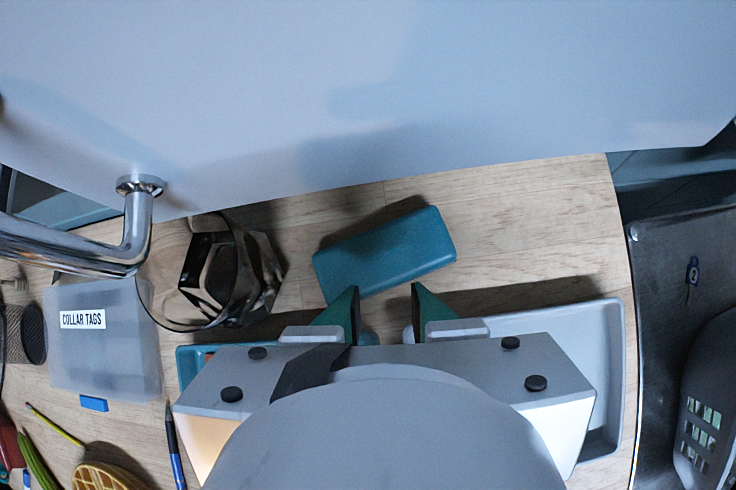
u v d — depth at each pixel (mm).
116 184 120
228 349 124
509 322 280
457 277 300
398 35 72
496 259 296
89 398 307
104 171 111
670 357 383
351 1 61
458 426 52
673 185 492
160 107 85
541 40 73
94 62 61
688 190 531
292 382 74
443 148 131
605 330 262
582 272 280
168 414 319
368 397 60
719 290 376
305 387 72
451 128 116
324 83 87
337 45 74
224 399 93
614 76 84
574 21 65
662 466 347
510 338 115
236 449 57
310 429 54
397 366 80
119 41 58
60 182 110
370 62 81
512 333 278
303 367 79
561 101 100
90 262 93
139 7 51
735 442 149
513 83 92
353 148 125
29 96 61
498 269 294
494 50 78
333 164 136
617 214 281
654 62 74
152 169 118
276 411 63
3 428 340
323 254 294
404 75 87
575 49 75
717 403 238
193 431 90
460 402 59
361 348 123
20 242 67
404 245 284
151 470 319
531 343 113
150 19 55
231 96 87
